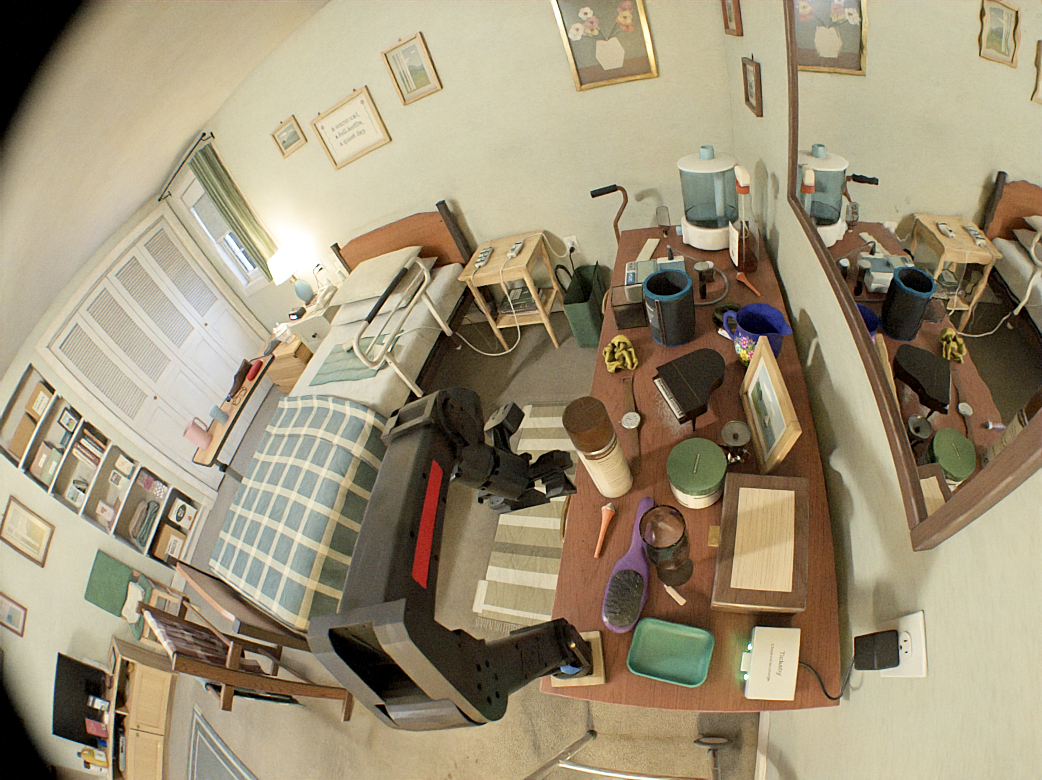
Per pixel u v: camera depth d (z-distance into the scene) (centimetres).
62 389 83.2
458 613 142.6
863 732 33.2
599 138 153.3
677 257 99.0
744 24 72.3
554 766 67.9
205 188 142.4
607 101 137.9
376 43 107.6
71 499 87.9
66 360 86.1
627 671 50.2
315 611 99.8
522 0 99.4
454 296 198.3
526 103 140.1
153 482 172.3
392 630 16.4
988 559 19.6
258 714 114.3
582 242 202.9
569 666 44.3
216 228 187.2
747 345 71.2
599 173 168.4
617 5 100.7
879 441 42.8
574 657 43.3
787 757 63.0
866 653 32.3
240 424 259.4
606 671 50.7
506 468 45.2
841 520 56.2
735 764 90.9
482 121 147.3
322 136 143.7
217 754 92.8
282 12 65.4
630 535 63.4
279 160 151.2
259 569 105.1
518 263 177.8
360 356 130.5
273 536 113.4
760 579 46.9
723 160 87.2
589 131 150.7
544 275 224.1
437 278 196.3
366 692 17.3
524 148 159.2
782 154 73.4
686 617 53.4
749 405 71.0
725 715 102.5
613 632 54.2
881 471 41.9
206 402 222.7
